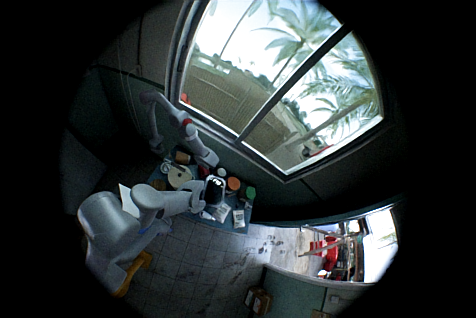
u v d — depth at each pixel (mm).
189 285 505
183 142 673
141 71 212
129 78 225
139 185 108
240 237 1223
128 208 65
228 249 1037
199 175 683
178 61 241
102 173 466
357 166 336
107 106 361
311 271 1429
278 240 1526
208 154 465
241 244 1166
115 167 647
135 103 404
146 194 107
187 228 937
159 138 495
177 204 176
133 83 264
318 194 758
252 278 879
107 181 514
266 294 562
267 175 730
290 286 514
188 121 337
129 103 400
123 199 64
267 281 798
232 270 866
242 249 1126
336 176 488
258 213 1622
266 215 1695
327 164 459
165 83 303
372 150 204
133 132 751
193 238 908
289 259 1379
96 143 390
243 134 530
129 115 518
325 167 472
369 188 392
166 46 141
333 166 437
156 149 537
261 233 1434
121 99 356
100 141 450
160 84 303
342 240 885
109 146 631
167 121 524
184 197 212
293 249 1587
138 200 86
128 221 52
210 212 595
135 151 918
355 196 559
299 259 1501
